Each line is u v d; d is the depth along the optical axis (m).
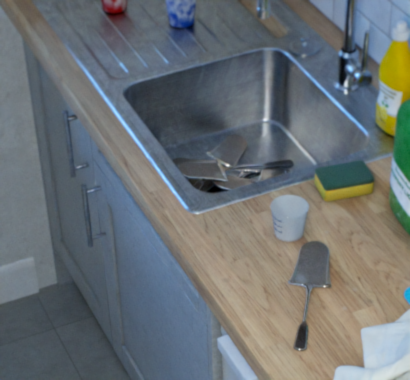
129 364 2.889
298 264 2.034
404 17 2.365
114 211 2.584
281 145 2.608
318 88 2.466
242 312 1.961
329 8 2.646
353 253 2.065
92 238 2.704
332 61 2.530
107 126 2.374
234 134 2.610
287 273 2.031
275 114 2.663
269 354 1.888
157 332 2.586
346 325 1.932
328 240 2.093
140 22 2.686
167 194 2.203
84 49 2.592
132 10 2.727
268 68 2.604
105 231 2.711
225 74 2.574
